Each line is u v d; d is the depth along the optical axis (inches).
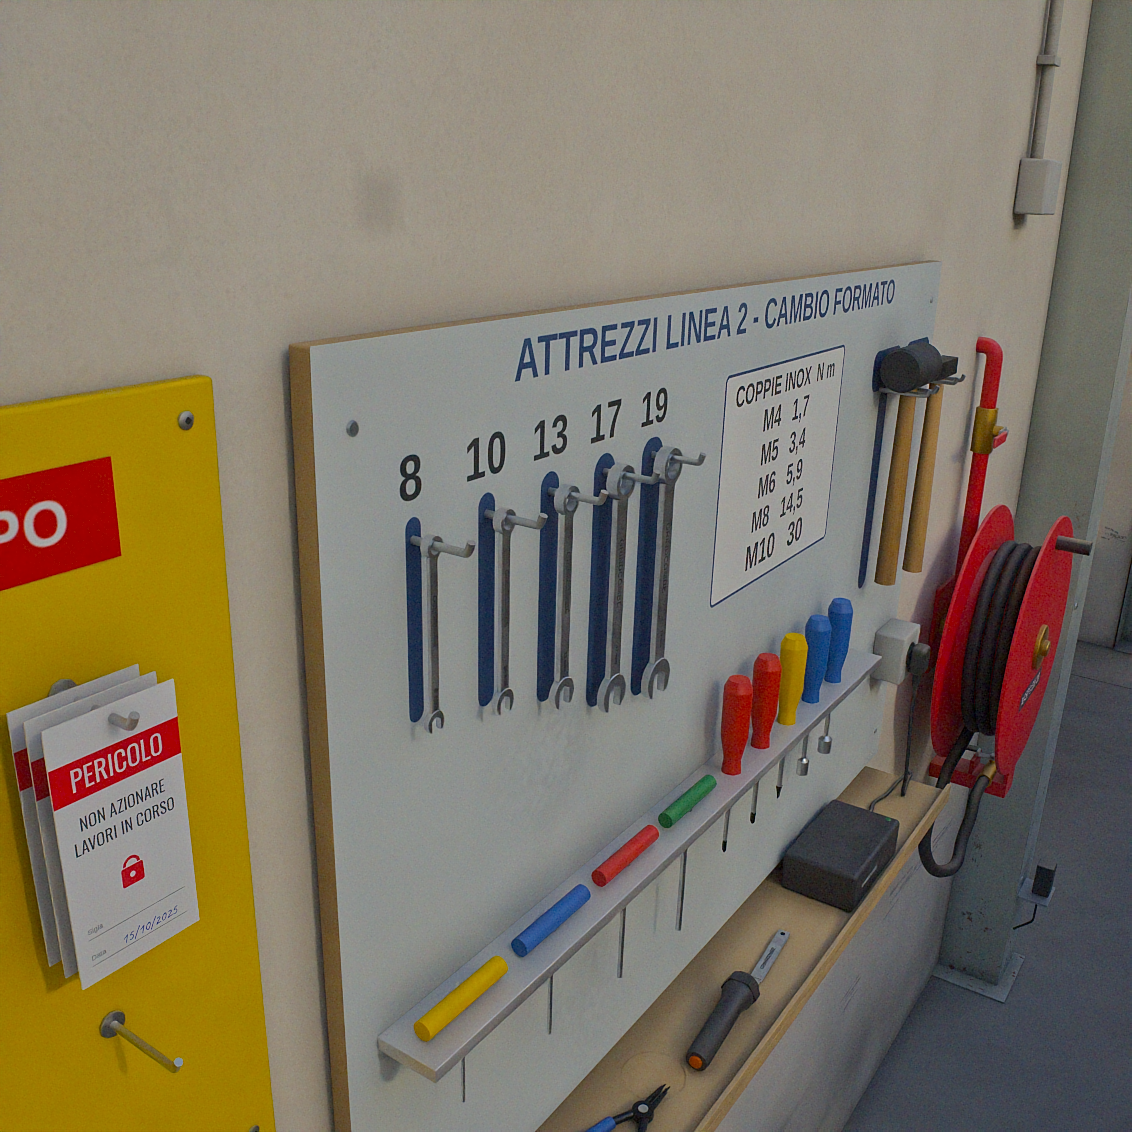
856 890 54.89
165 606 22.52
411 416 26.79
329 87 23.75
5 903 20.78
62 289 19.71
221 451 23.47
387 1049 30.81
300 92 23.14
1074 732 157.33
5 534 19.25
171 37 20.38
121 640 21.80
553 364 31.23
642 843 39.48
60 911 20.60
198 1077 26.06
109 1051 23.62
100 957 20.91
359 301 25.87
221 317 22.74
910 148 54.28
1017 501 93.35
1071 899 119.73
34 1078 22.11
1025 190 72.14
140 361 21.38
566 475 32.98
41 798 19.78
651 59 33.78
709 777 43.78
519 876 35.62
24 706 19.77
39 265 19.25
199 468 22.51
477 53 27.35
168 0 20.16
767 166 41.77
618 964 40.62
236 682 25.18
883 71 49.39
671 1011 48.38
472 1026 31.46
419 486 27.57
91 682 20.82
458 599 29.87
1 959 20.94
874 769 69.10
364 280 25.86
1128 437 177.33
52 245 19.37
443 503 28.49
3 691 19.88
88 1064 23.21
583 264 33.09
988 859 103.20
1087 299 86.21
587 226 32.85
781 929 53.96
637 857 39.67
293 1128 30.21
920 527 60.54
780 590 49.27
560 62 30.14
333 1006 29.66
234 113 21.91
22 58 18.18
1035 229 79.30
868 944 82.32
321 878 28.41
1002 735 70.68
